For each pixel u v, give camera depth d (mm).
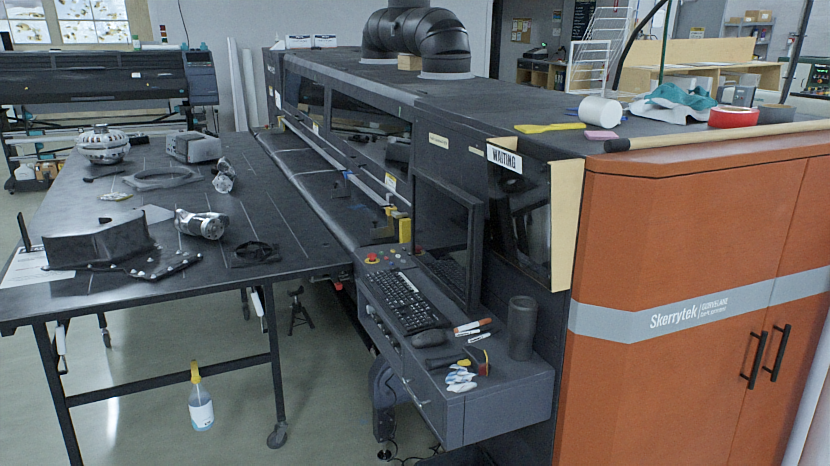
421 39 2879
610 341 1437
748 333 1613
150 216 2680
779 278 1580
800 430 1995
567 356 1510
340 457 2521
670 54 8080
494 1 12743
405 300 1884
